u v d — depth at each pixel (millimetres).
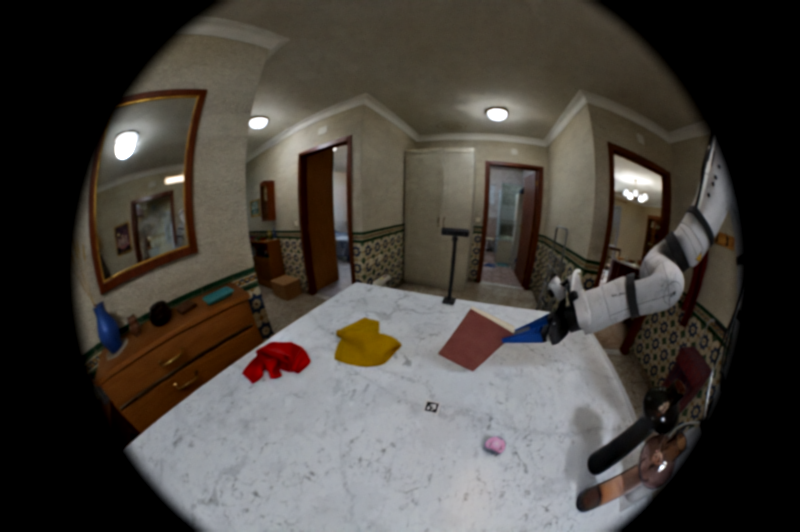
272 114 1386
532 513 99
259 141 2018
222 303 551
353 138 1702
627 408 218
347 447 295
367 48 707
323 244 2886
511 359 559
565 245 1616
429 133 2645
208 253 625
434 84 1239
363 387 472
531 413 350
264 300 2474
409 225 2908
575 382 401
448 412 397
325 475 218
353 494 188
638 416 447
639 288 141
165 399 204
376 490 204
